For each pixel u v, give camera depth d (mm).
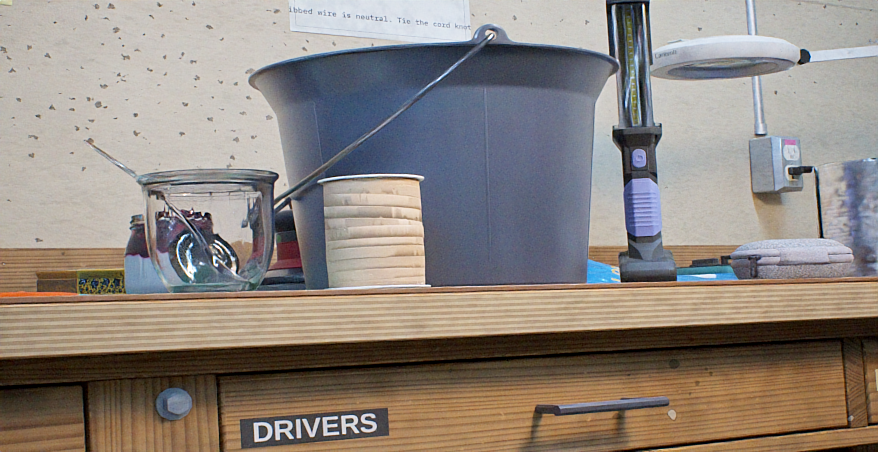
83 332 921
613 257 2179
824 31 2532
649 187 1439
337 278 1098
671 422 1262
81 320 921
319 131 1240
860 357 1409
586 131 1283
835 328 1392
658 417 1255
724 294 1241
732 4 2409
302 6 1943
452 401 1136
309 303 1014
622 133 1437
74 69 1756
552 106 1238
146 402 994
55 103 1739
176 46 1835
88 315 924
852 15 2578
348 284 1091
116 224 1768
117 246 1766
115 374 983
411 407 1114
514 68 1209
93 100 1766
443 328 1075
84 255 1717
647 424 1247
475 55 1194
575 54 1238
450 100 1202
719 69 2005
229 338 977
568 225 1257
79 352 918
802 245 1383
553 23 2187
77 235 1739
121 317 936
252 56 1894
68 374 965
